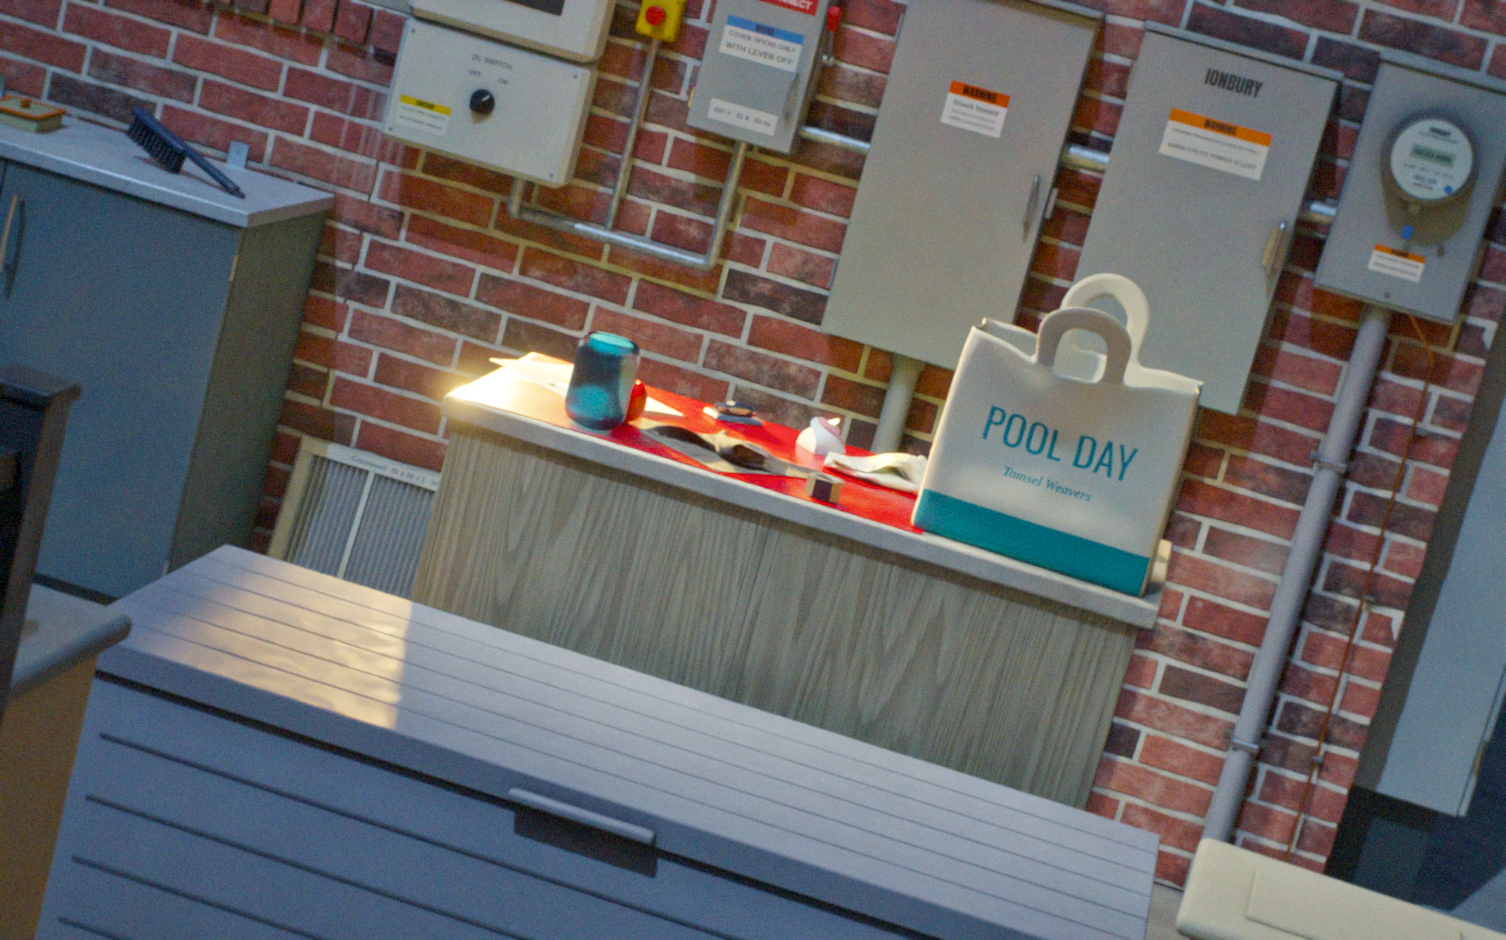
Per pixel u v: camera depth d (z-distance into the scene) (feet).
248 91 20.191
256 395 19.852
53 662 8.790
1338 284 18.678
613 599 14.798
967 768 14.591
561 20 19.136
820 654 14.638
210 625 13.366
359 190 20.150
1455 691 20.106
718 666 14.751
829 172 19.513
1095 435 14.276
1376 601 19.291
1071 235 19.273
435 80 19.416
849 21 19.313
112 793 12.951
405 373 20.312
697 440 15.122
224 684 12.715
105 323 18.854
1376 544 19.230
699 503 14.628
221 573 14.212
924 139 18.930
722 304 19.802
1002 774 14.562
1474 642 20.026
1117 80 19.042
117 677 12.860
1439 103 18.374
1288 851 19.631
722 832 12.427
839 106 19.431
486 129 19.405
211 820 12.882
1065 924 12.435
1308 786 19.535
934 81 18.855
